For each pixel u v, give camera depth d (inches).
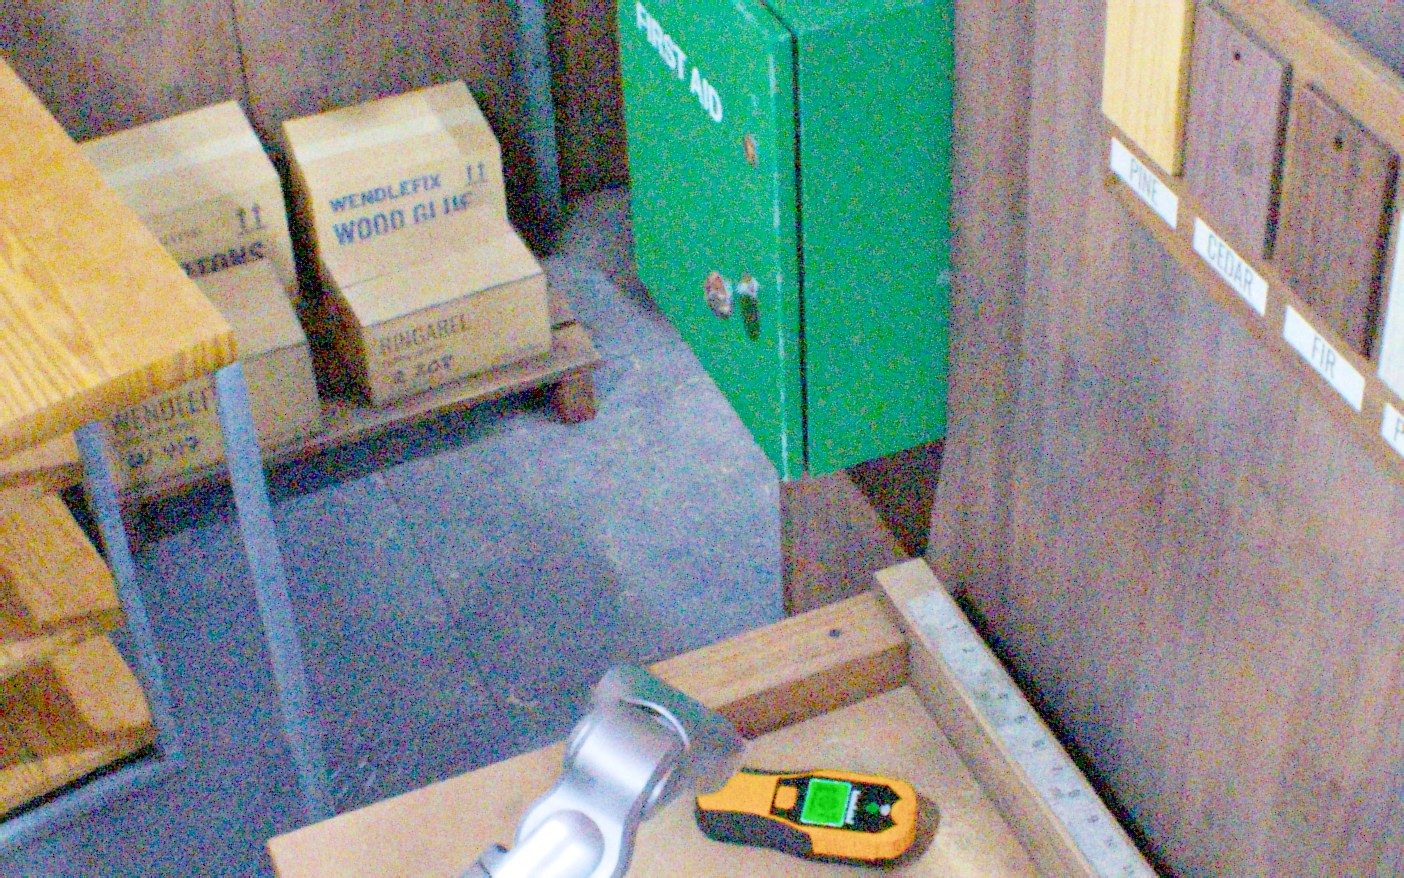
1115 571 61.92
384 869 65.63
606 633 123.02
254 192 129.46
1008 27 58.30
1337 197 45.47
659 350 140.56
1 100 89.09
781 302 64.40
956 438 69.31
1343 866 54.85
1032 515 65.85
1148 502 58.97
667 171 70.07
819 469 68.62
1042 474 64.43
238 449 80.24
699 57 64.45
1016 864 65.13
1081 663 65.66
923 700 69.48
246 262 131.90
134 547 127.88
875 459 76.04
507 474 132.62
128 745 114.87
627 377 138.74
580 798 47.25
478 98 145.15
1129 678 63.02
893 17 60.20
